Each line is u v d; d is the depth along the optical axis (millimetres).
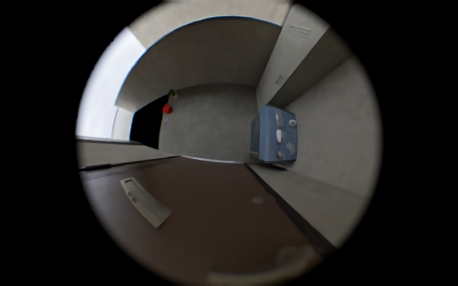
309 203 81
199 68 655
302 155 399
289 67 192
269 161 470
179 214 97
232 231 79
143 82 368
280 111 492
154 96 932
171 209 101
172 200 142
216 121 1009
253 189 312
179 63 439
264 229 71
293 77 225
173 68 482
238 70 739
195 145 991
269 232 57
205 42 234
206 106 1025
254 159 977
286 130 482
